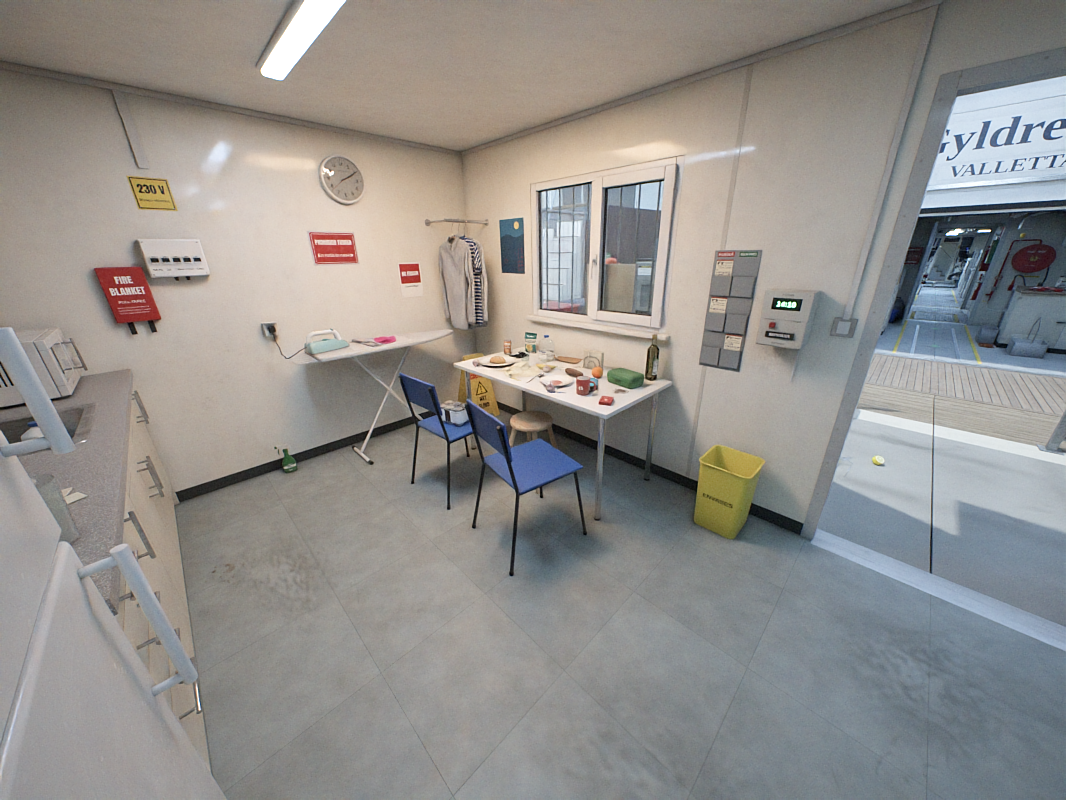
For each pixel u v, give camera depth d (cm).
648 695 134.4
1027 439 309.5
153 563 127.5
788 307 172.4
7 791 32.2
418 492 251.3
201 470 248.4
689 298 217.3
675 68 178.6
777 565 189.1
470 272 294.4
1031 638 151.7
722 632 156.3
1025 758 116.0
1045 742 119.7
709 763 116.3
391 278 305.5
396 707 131.9
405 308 320.2
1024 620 158.8
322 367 285.4
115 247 198.4
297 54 152.7
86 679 50.4
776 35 151.9
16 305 180.8
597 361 257.1
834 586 176.8
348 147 261.7
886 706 130.0
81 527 87.4
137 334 212.1
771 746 120.0
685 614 164.3
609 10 135.0
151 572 121.1
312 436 292.7
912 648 148.8
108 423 142.7
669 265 220.8
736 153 182.0
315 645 153.2
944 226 950.2
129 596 82.8
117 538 85.6
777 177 173.5
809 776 113.0
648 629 158.0
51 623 47.5
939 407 373.9
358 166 265.0
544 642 153.3
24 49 153.3
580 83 193.3
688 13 137.2
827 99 154.8
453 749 120.4
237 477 263.6
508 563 192.7
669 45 158.5
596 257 251.3
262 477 270.6
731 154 183.7
